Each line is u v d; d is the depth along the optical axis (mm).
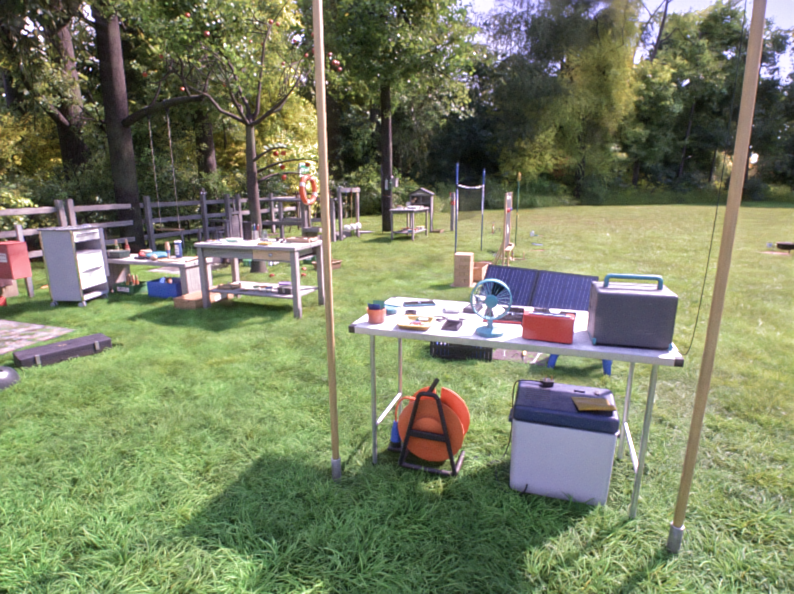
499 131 29414
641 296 1519
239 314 4532
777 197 43016
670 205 31734
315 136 19310
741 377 2954
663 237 11047
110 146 8351
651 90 33212
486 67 28575
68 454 2115
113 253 5465
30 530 1625
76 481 1916
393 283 5880
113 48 8021
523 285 4112
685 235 11427
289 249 4248
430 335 1750
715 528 1620
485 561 1516
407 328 1810
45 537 1594
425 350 3390
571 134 30718
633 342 1559
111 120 8227
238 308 4816
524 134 28787
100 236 5239
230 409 2563
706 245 9242
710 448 2141
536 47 27885
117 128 8279
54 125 11525
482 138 28555
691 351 3377
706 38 37408
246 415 2516
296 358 3350
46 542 1570
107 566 1496
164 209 10229
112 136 8295
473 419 2501
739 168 1226
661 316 1514
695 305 4769
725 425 2300
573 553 1524
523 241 10302
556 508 1780
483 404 2628
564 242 10212
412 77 11328
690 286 5604
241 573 1442
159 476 1998
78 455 2063
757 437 2208
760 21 1135
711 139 38127
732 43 36801
